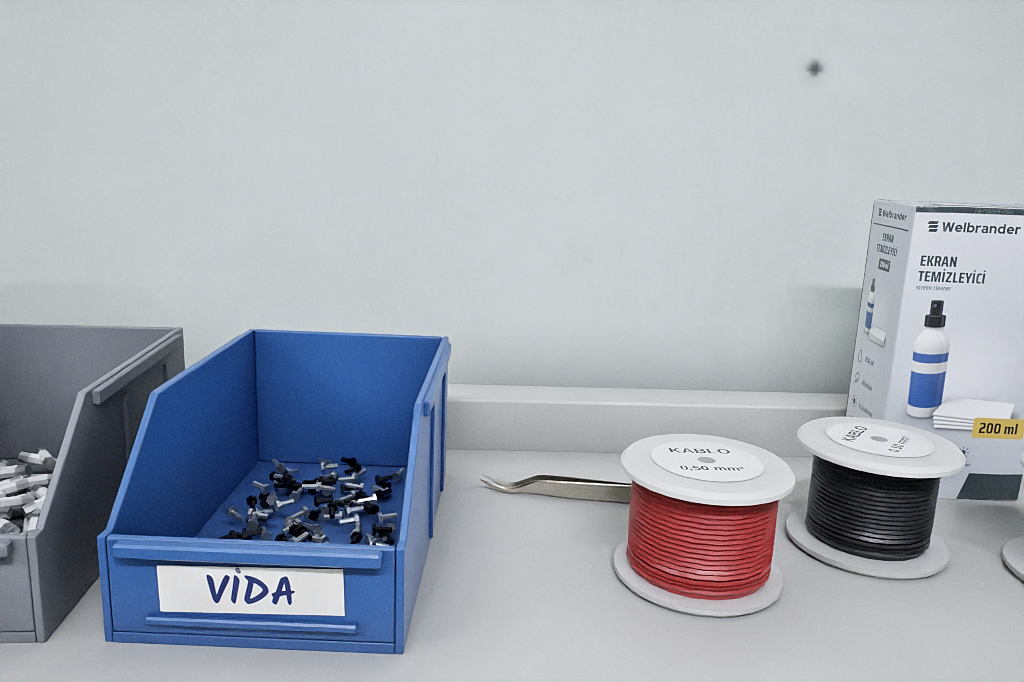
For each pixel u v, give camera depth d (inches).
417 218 19.44
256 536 13.70
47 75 18.45
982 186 19.72
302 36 18.45
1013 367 16.03
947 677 10.84
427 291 19.83
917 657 11.26
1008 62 19.10
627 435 18.61
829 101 19.16
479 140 19.09
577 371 20.40
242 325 19.86
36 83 18.48
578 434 18.56
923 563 13.59
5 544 10.39
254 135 18.89
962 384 16.14
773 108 19.15
